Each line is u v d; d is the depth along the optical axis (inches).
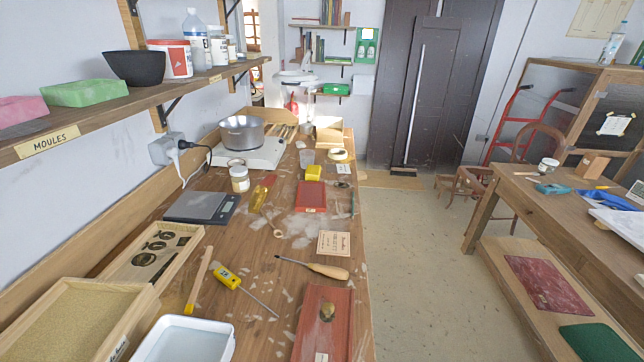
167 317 18.37
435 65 101.36
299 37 105.10
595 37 97.39
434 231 84.61
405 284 66.05
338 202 35.82
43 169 20.66
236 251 27.17
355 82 105.84
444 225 87.53
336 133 56.55
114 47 26.45
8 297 17.74
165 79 27.11
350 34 103.26
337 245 28.38
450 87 103.75
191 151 40.22
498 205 99.50
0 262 18.19
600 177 59.24
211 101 48.12
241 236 29.16
